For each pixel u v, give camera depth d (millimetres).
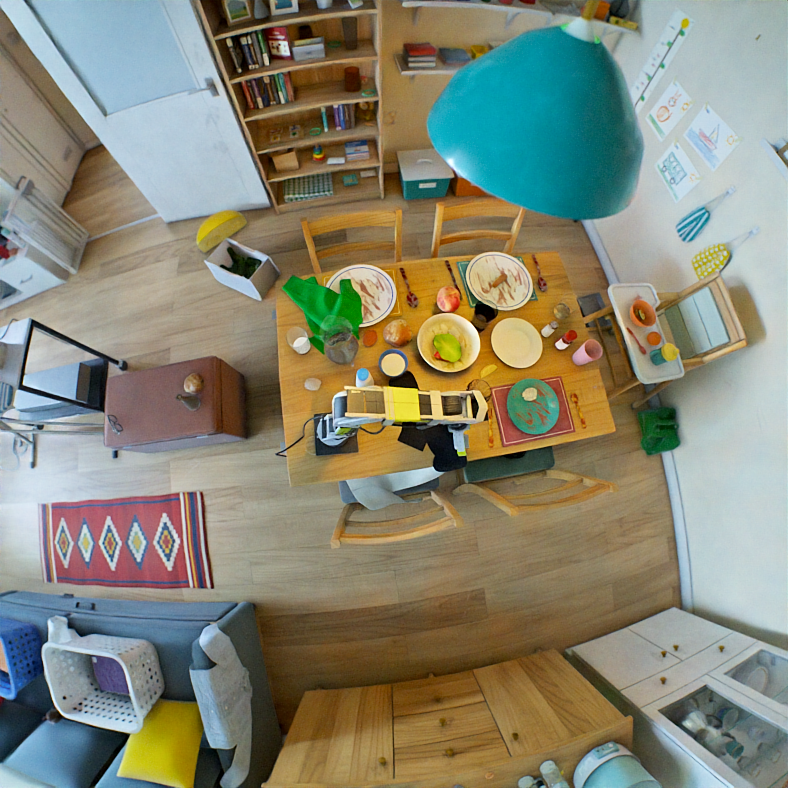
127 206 2287
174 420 1462
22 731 857
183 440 1550
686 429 1586
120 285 2096
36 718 970
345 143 1883
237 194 2043
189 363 1527
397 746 969
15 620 1173
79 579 1626
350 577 1674
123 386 1501
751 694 677
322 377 1135
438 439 1084
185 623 1262
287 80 1319
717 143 974
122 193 2332
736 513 1245
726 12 598
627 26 1028
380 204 2203
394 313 1181
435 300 1198
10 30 1097
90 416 1874
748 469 1178
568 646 1559
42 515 1712
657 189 1431
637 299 1236
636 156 280
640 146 280
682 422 1613
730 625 1197
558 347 1140
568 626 1587
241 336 1981
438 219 1201
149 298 2061
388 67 1468
